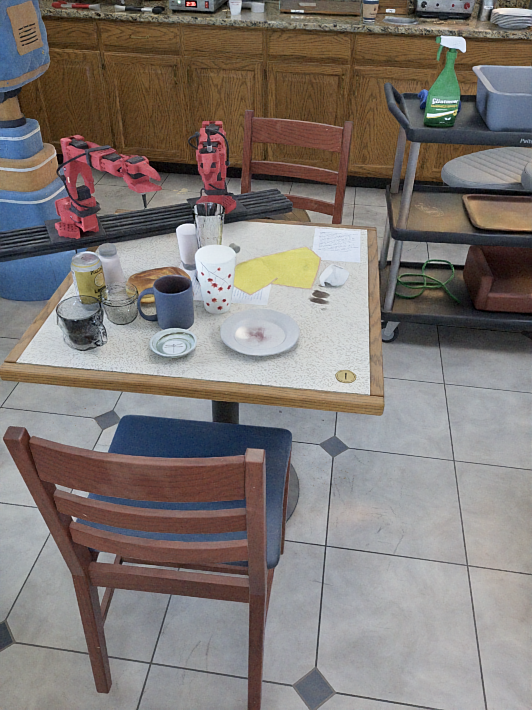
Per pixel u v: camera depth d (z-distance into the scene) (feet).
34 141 8.492
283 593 5.454
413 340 8.488
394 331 8.267
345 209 11.814
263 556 3.528
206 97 11.724
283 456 4.633
